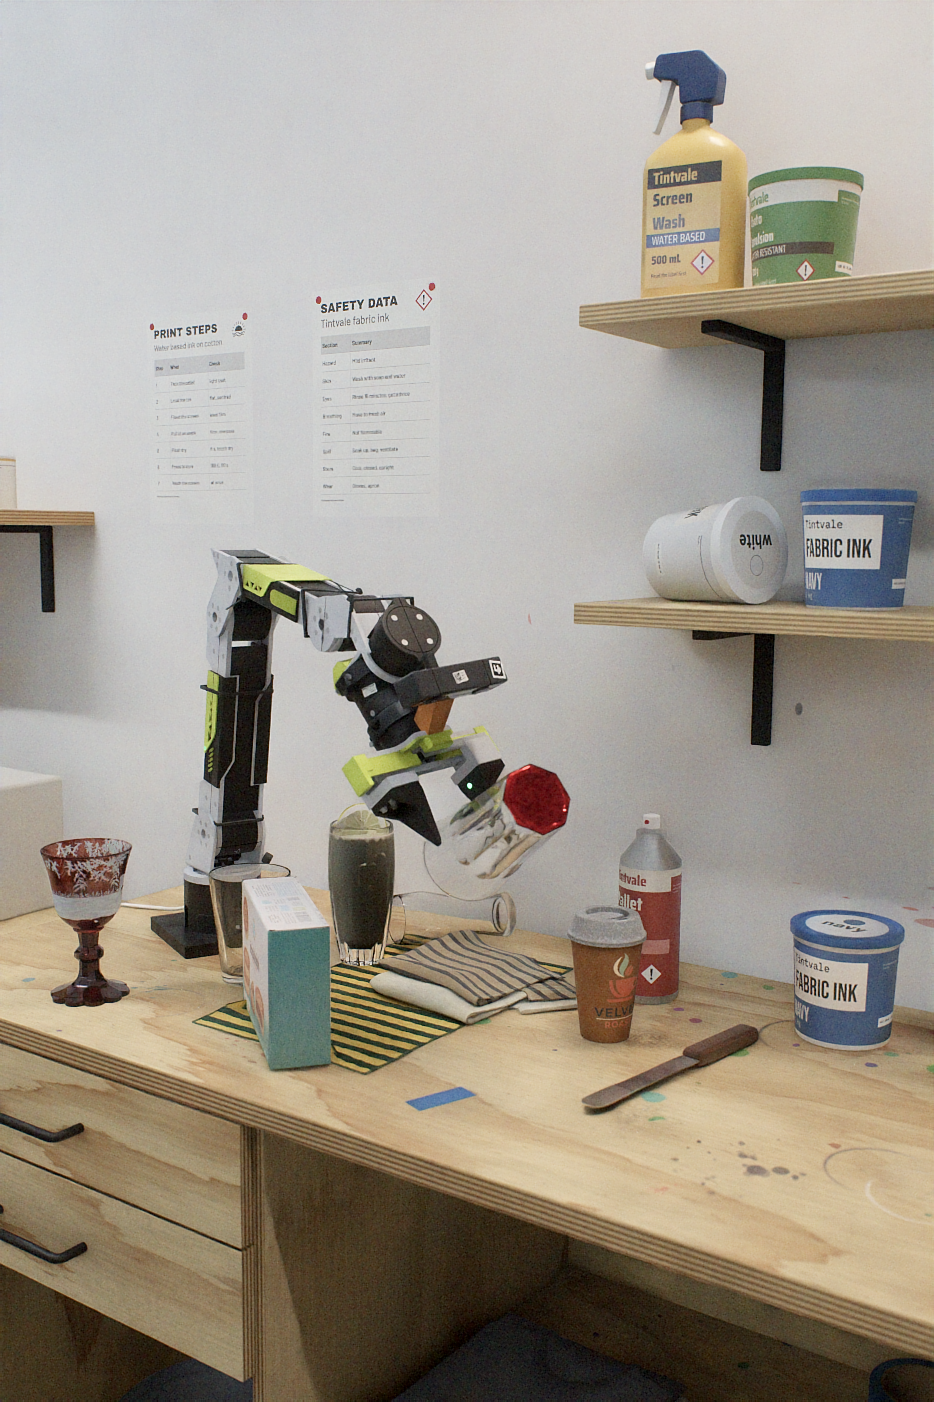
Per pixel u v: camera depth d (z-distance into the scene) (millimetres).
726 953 1577
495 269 1666
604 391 1598
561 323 1621
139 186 1998
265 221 1867
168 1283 1280
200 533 1995
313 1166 1277
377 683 1322
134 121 1991
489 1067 1271
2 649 2283
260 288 1884
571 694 1663
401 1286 1410
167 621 2052
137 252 2013
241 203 1889
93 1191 1331
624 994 1324
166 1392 1732
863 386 1425
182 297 1970
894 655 1434
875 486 1428
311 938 1251
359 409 1804
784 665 1504
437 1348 1475
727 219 1369
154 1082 1264
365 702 1326
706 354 1521
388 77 1729
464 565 1734
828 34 1411
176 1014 1404
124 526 2085
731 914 1569
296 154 1825
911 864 1445
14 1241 1352
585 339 1605
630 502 1592
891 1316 877
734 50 1469
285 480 1892
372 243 1768
